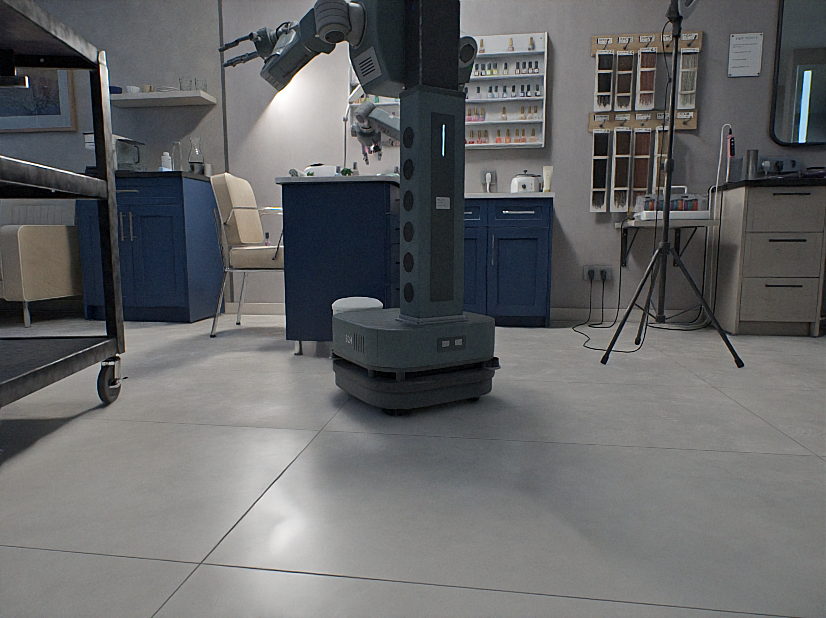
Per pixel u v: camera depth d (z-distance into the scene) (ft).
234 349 8.199
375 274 7.388
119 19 11.670
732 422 4.904
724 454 4.173
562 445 4.358
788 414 5.127
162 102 11.426
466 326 5.149
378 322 5.242
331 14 4.972
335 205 7.352
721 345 8.481
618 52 10.202
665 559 2.802
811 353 7.879
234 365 7.151
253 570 2.712
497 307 10.176
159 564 2.762
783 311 9.128
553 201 10.832
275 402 5.519
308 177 7.286
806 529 3.091
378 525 3.138
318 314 7.573
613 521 3.181
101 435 4.589
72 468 3.926
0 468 3.927
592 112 10.528
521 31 10.537
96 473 3.841
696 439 4.487
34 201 11.854
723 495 3.503
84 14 11.770
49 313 12.255
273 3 11.158
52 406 5.392
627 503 3.398
